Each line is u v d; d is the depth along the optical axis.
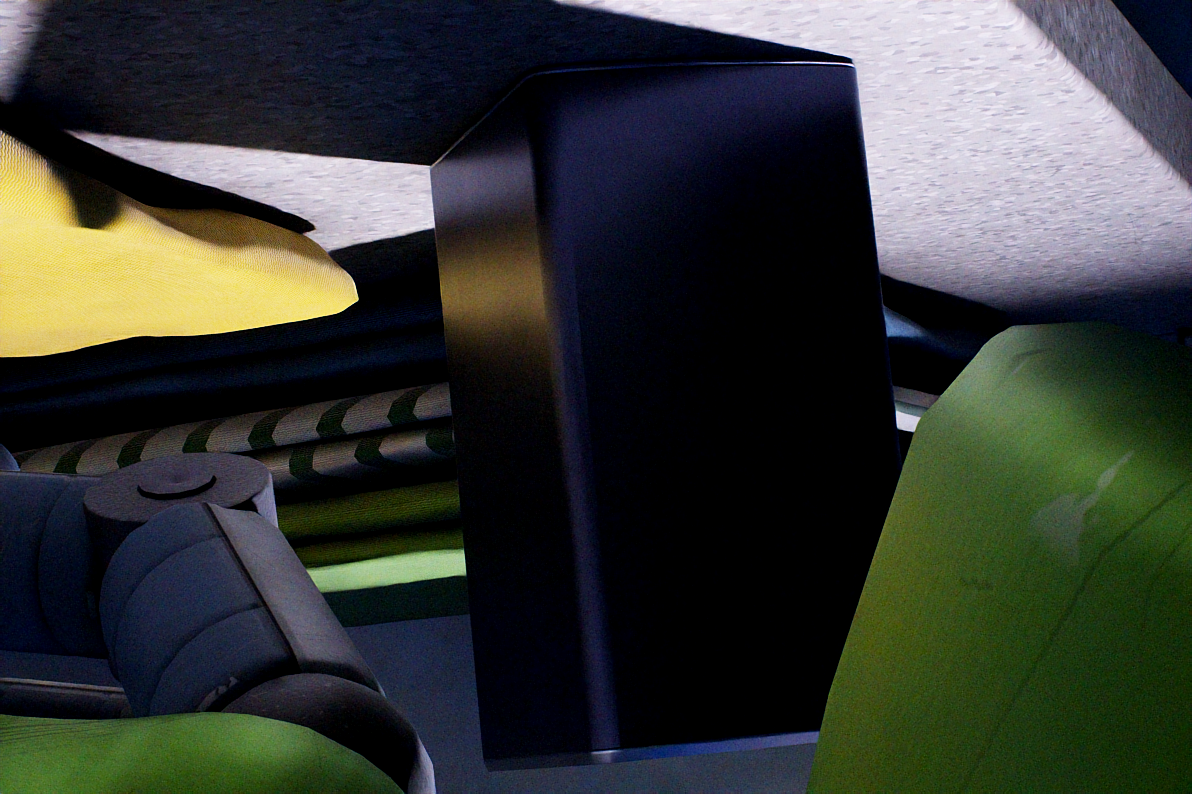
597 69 0.447
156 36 0.407
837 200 0.456
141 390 0.660
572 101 0.446
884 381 0.454
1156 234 0.677
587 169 0.444
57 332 0.559
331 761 0.176
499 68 0.446
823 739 0.061
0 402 0.681
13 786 0.164
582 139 0.445
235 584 0.209
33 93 0.433
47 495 0.236
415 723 0.970
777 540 0.441
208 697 0.194
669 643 0.434
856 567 0.445
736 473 0.441
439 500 0.621
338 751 0.179
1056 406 0.052
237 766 0.171
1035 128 0.536
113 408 0.680
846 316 0.452
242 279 0.520
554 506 0.445
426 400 0.621
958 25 0.448
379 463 0.634
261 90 0.445
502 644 0.479
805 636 0.440
